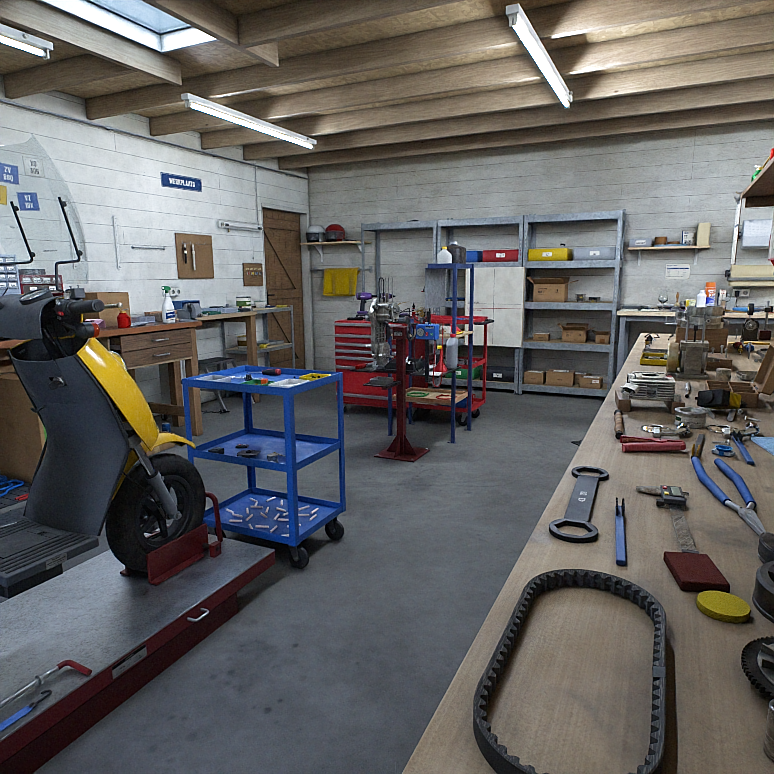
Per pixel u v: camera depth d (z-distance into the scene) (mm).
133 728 1624
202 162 5544
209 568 2164
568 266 5632
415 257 6711
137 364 3988
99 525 1723
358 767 1489
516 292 5863
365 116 4752
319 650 1955
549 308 5779
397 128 5283
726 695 468
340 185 6960
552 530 755
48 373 1659
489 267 5936
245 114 4341
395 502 3221
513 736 428
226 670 1860
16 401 3498
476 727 422
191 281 5532
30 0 2809
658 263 5643
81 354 1648
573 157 5804
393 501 3235
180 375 4849
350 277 6969
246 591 2325
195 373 4527
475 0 2880
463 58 3652
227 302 6003
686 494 879
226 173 5848
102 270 4661
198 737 1590
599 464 1035
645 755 410
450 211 6438
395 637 2021
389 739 1578
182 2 2704
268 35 2974
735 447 1128
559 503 861
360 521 2976
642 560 688
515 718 445
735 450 1109
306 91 4273
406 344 4857
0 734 1385
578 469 991
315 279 7339
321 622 2112
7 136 3931
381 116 4694
